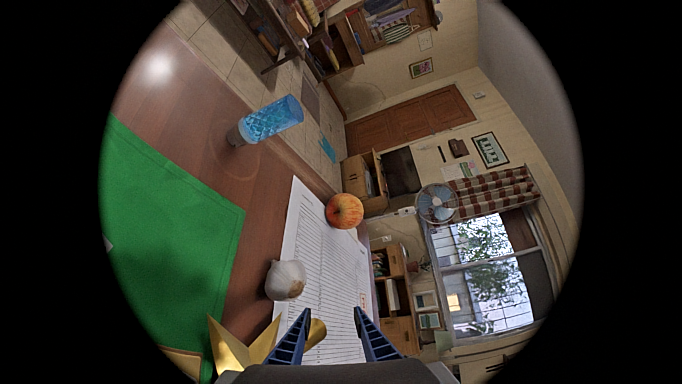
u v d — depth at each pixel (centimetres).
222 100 25.3
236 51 152.3
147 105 16.2
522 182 222.5
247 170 26.5
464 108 310.9
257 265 23.7
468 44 304.5
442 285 225.6
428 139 314.4
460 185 242.2
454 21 275.0
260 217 26.4
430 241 255.4
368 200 266.1
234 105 27.2
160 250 14.6
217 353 14.9
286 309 25.6
